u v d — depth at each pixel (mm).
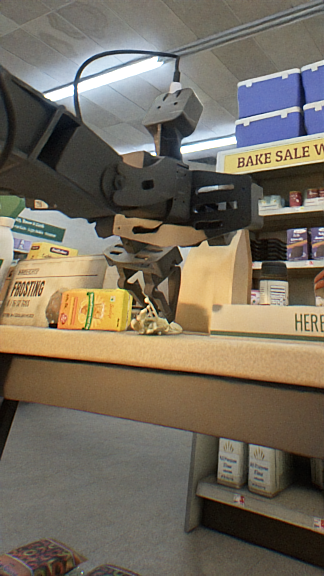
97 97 5819
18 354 591
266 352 385
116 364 503
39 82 5529
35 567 663
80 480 2296
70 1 4089
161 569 1529
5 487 2193
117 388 486
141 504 2029
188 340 431
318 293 708
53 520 1855
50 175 212
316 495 1816
